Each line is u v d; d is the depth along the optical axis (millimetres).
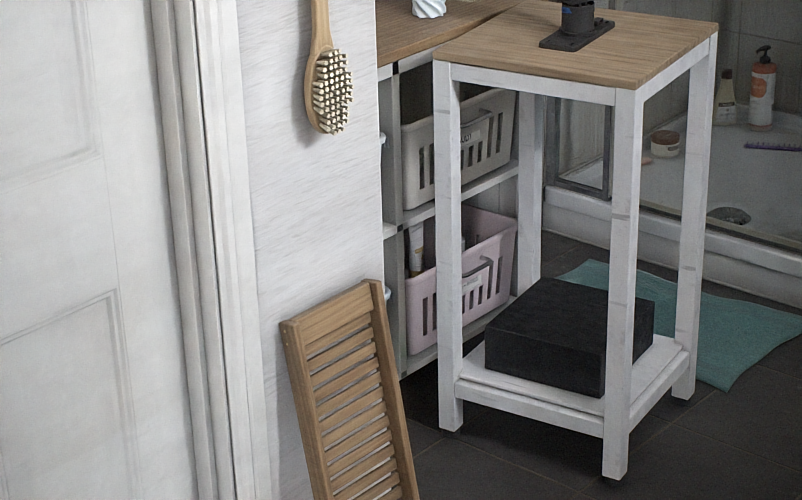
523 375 3096
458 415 3171
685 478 3019
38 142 1899
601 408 2985
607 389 2917
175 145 2029
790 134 4442
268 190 2129
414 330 3252
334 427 2383
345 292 2292
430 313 3273
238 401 2181
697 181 3039
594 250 3993
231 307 2117
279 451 2299
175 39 1968
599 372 2990
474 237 3532
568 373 3032
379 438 2384
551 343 3027
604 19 2979
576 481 3025
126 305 2076
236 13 1972
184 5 1936
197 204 2060
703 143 3001
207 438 2217
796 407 3244
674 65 2781
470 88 3386
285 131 2122
